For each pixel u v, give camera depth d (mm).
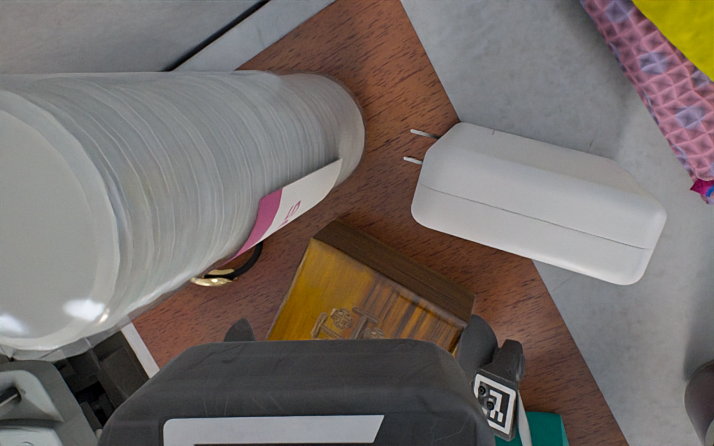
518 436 281
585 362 286
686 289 265
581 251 178
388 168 290
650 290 270
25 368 1102
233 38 297
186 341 354
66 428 1099
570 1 249
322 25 281
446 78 272
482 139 222
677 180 255
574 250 179
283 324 282
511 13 257
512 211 181
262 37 293
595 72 253
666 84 235
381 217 297
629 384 284
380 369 81
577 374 289
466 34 264
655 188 258
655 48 233
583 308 281
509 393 227
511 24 258
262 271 326
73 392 1318
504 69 263
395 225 296
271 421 75
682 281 265
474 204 183
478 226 185
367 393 75
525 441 211
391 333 266
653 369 279
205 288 340
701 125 235
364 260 269
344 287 267
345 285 267
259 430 75
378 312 265
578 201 175
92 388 1349
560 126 263
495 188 181
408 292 261
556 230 179
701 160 238
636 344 278
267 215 178
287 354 90
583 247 178
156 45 278
